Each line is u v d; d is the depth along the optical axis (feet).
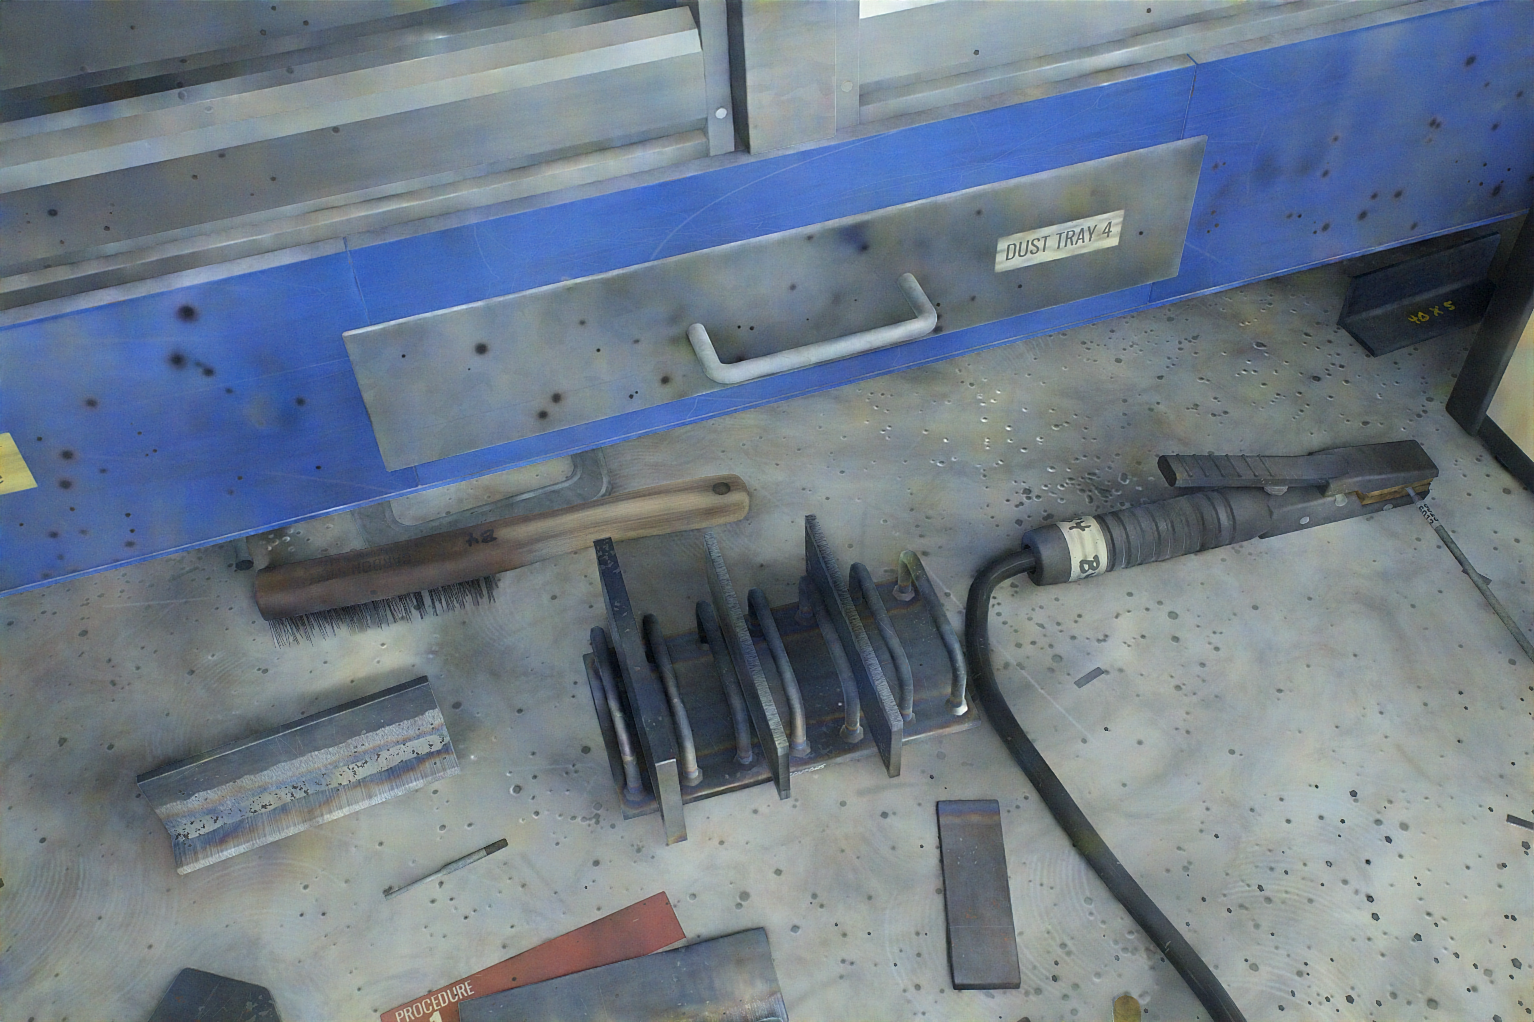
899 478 3.019
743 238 2.238
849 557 2.879
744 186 2.169
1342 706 2.598
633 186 2.112
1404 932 2.306
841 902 2.379
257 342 2.095
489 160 2.066
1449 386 3.140
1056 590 2.802
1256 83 2.341
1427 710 2.585
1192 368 3.210
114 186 1.919
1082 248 2.461
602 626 2.786
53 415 2.075
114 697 2.717
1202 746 2.553
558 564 2.896
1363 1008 2.226
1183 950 2.255
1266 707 2.602
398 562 2.726
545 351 2.259
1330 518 2.862
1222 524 2.777
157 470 2.201
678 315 2.290
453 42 2.064
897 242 2.327
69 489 2.174
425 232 2.057
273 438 2.226
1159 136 2.356
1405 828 2.430
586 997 2.256
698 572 2.868
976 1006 2.252
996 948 2.287
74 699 2.717
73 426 2.098
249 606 2.854
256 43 1.846
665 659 2.523
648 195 2.127
